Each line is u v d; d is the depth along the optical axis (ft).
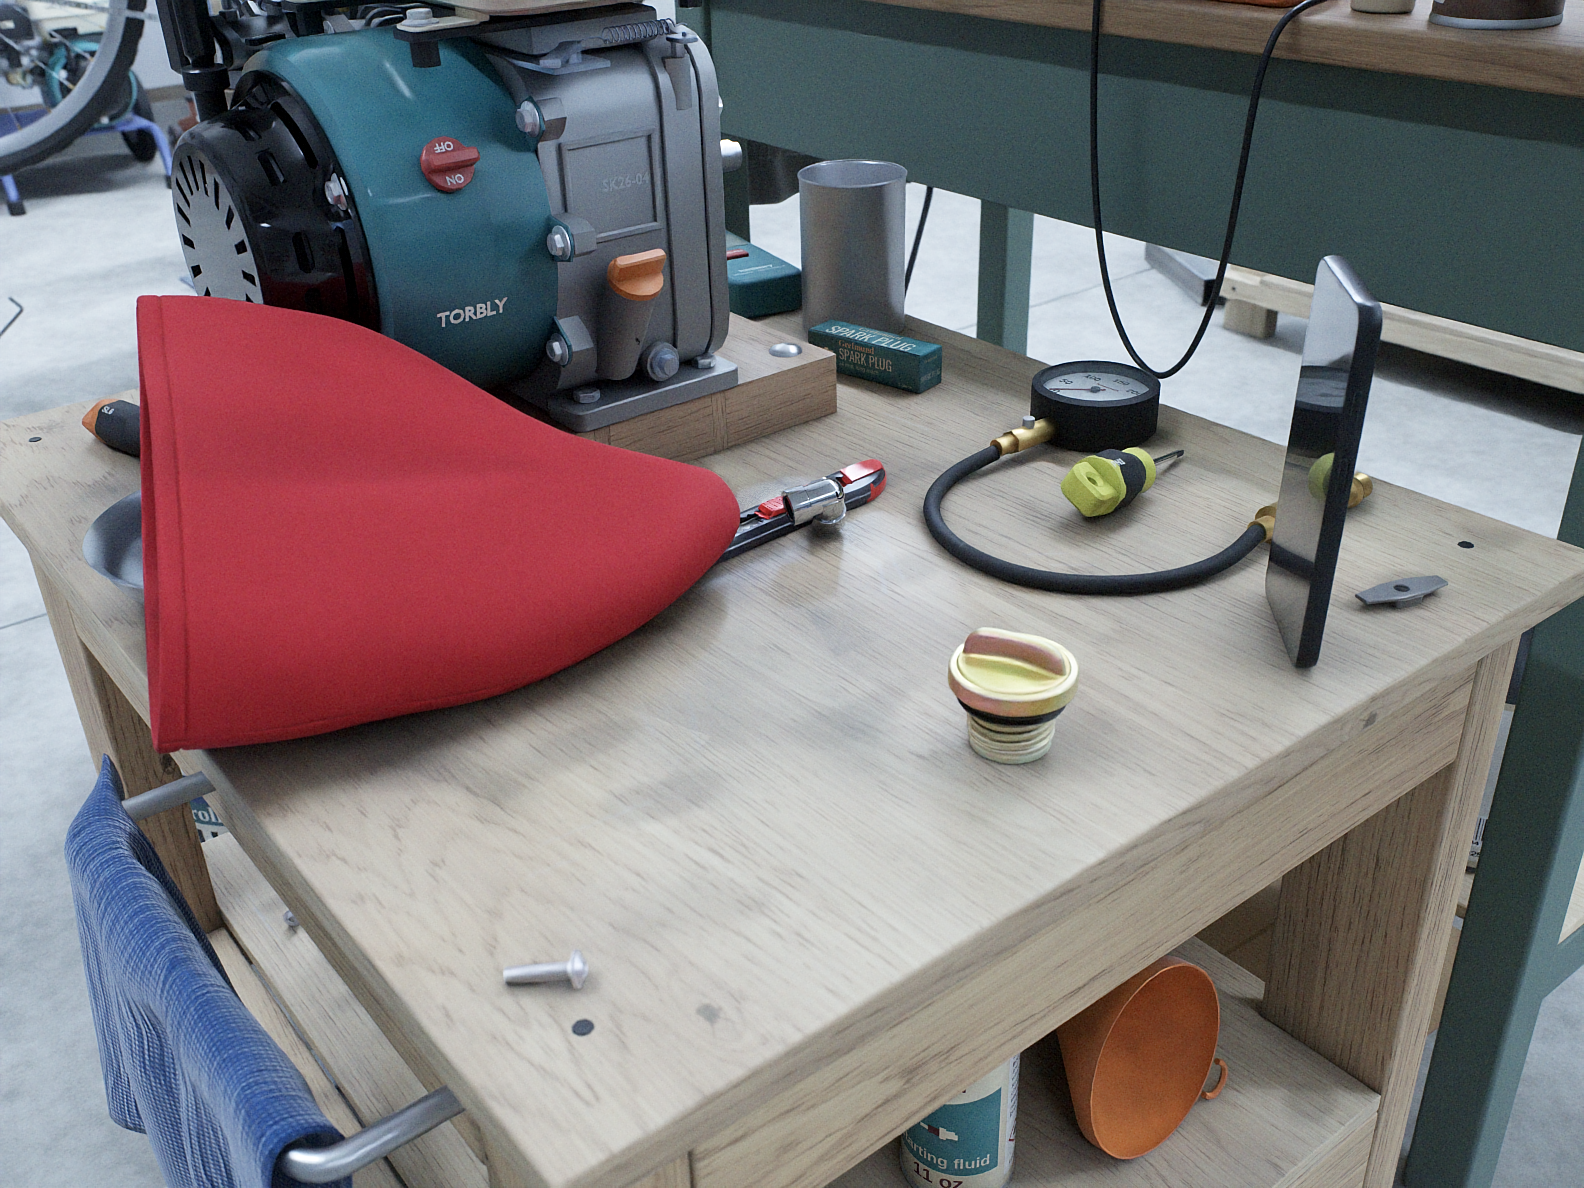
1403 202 2.901
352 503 2.098
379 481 2.163
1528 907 3.160
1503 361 7.666
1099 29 3.219
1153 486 2.757
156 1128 2.261
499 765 2.053
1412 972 2.831
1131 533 2.596
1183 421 3.015
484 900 1.811
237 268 2.468
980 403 3.132
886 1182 2.835
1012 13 3.392
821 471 2.861
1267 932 4.476
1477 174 2.772
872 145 4.037
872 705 2.153
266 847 1.982
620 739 2.098
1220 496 2.712
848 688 2.194
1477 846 3.519
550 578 2.179
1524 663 3.296
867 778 2.001
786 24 4.157
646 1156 1.509
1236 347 8.796
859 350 3.242
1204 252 3.299
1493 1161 3.599
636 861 1.865
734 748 2.071
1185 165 3.266
